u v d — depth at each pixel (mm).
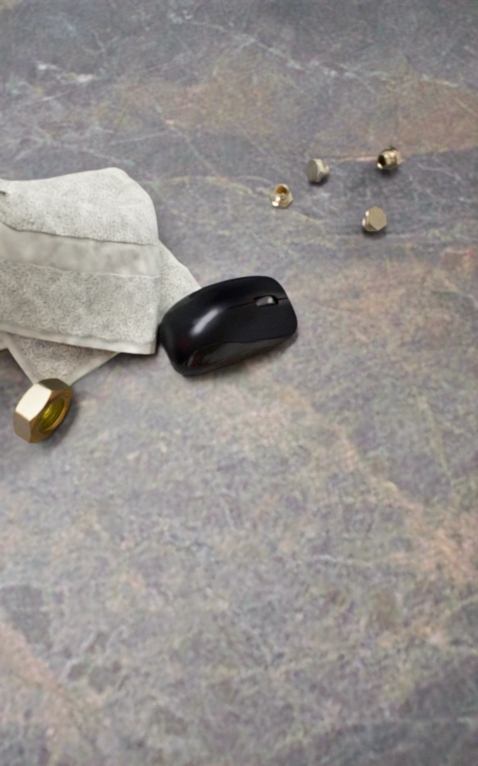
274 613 382
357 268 459
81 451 417
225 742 360
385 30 533
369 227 458
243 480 409
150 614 383
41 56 529
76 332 397
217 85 516
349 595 385
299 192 481
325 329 443
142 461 414
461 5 541
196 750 359
